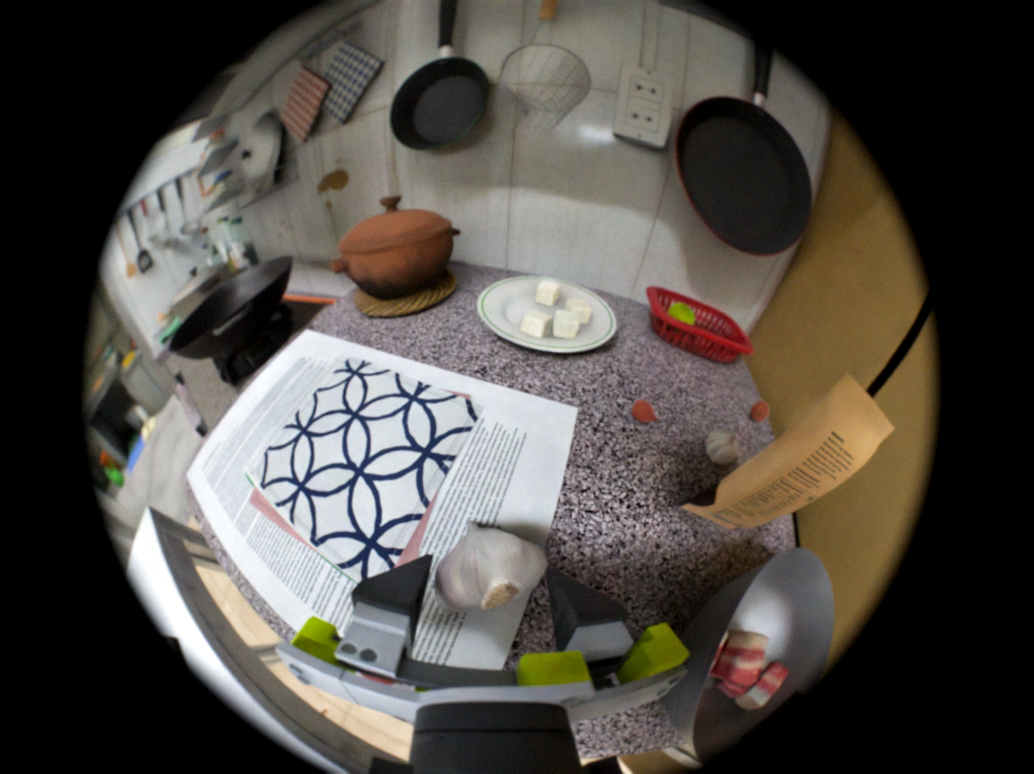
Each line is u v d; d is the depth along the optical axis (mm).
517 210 378
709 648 56
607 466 207
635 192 293
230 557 98
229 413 198
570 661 51
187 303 257
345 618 103
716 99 106
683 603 120
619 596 132
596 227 359
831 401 56
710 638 62
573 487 193
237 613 342
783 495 89
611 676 87
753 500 107
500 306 342
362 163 348
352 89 195
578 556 155
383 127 283
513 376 273
